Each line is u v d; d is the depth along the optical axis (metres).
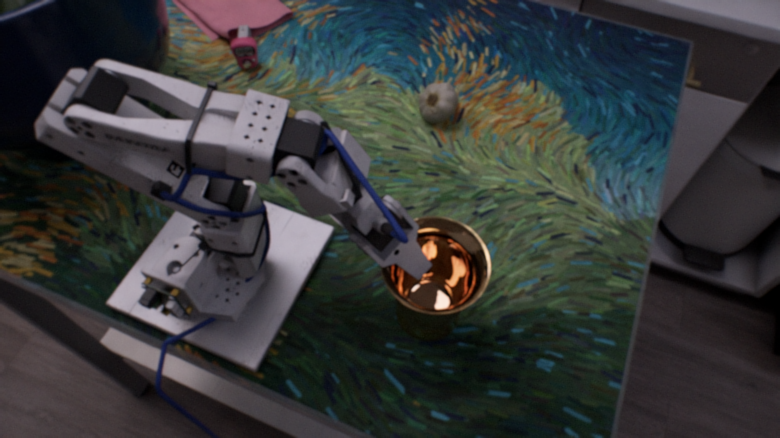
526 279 0.560
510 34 0.756
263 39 0.746
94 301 0.543
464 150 0.648
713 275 1.391
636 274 0.564
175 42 0.741
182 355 0.515
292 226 0.579
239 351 0.507
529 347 0.522
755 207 1.223
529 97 0.694
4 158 0.635
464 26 0.764
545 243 0.582
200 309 0.492
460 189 0.618
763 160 1.126
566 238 0.586
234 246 0.460
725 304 1.456
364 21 0.768
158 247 0.564
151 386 1.329
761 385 1.344
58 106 0.364
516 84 0.706
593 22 0.771
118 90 0.366
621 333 0.530
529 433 0.481
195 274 0.474
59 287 0.550
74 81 0.378
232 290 0.523
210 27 0.744
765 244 1.404
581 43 0.748
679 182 1.155
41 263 0.564
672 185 1.169
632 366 1.365
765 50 0.872
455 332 0.529
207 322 0.516
